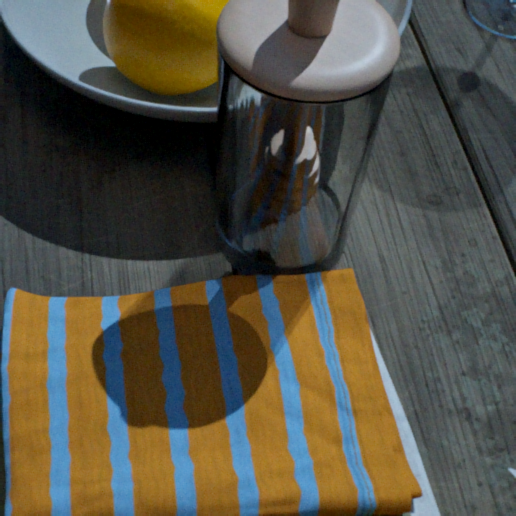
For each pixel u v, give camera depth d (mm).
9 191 525
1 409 417
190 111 486
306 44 394
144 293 473
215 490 391
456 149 567
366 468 416
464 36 631
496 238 527
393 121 577
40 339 438
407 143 567
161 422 414
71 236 509
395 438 436
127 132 557
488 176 555
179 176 539
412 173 552
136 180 535
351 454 420
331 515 400
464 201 542
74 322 452
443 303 499
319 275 486
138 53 506
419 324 490
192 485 391
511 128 581
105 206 523
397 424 449
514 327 492
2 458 407
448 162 560
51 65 522
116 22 507
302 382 432
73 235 510
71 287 490
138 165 542
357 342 463
